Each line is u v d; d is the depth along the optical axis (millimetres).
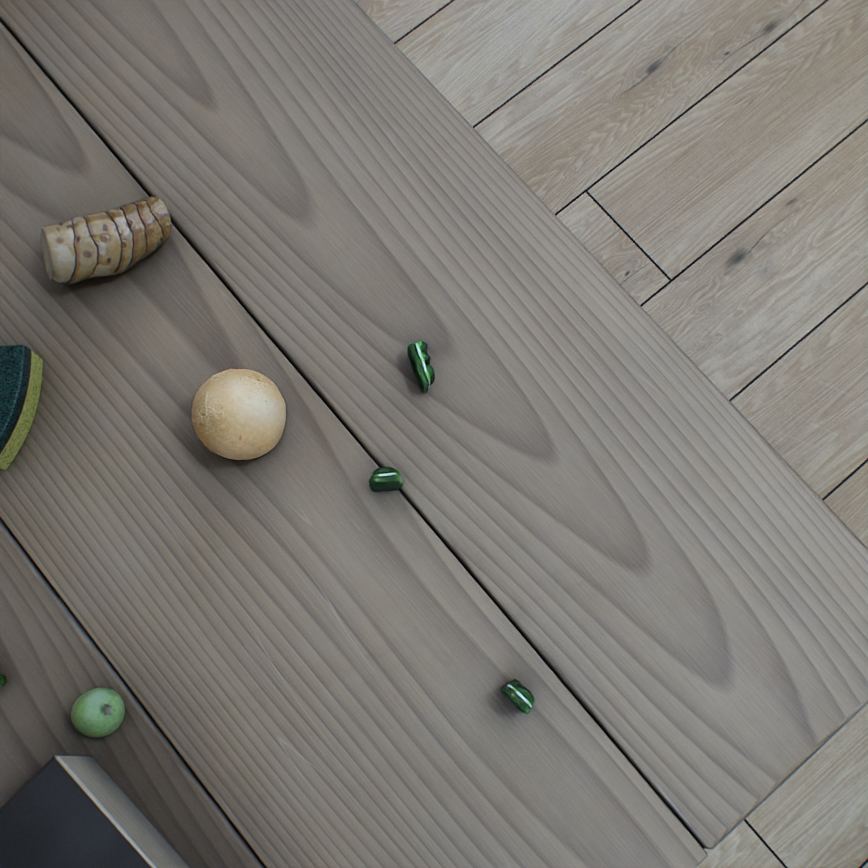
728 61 1490
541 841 514
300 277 580
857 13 1509
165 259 582
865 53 1494
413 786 520
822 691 532
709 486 555
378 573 544
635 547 548
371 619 538
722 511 552
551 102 1473
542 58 1489
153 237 563
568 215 1435
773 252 1424
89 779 470
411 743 524
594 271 582
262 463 556
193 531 548
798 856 1249
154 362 569
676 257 1421
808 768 1272
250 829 515
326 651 534
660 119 1468
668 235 1429
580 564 545
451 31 1498
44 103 604
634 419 563
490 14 1504
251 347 571
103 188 592
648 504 553
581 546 548
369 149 598
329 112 603
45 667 532
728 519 551
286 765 522
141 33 614
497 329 574
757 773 522
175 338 572
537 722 527
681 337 1396
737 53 1493
